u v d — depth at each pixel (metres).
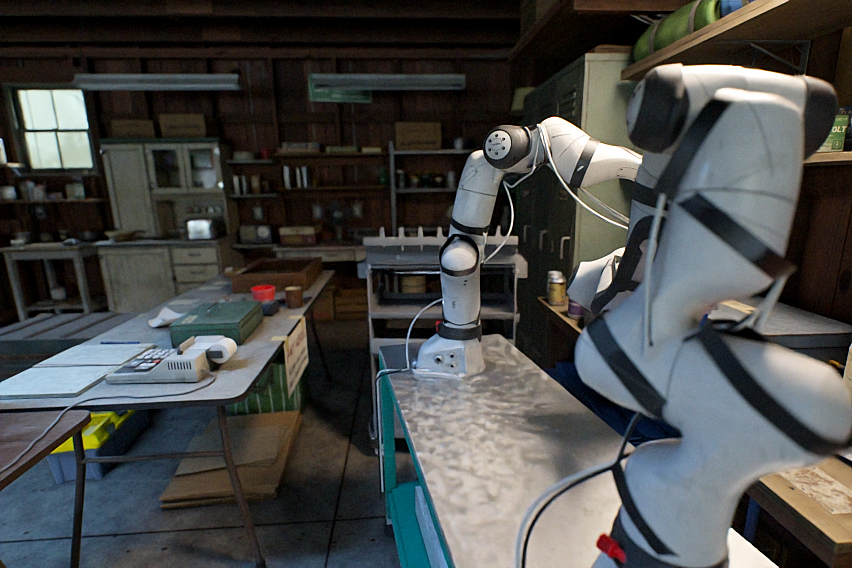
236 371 1.351
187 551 1.579
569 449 0.894
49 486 1.938
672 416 0.440
